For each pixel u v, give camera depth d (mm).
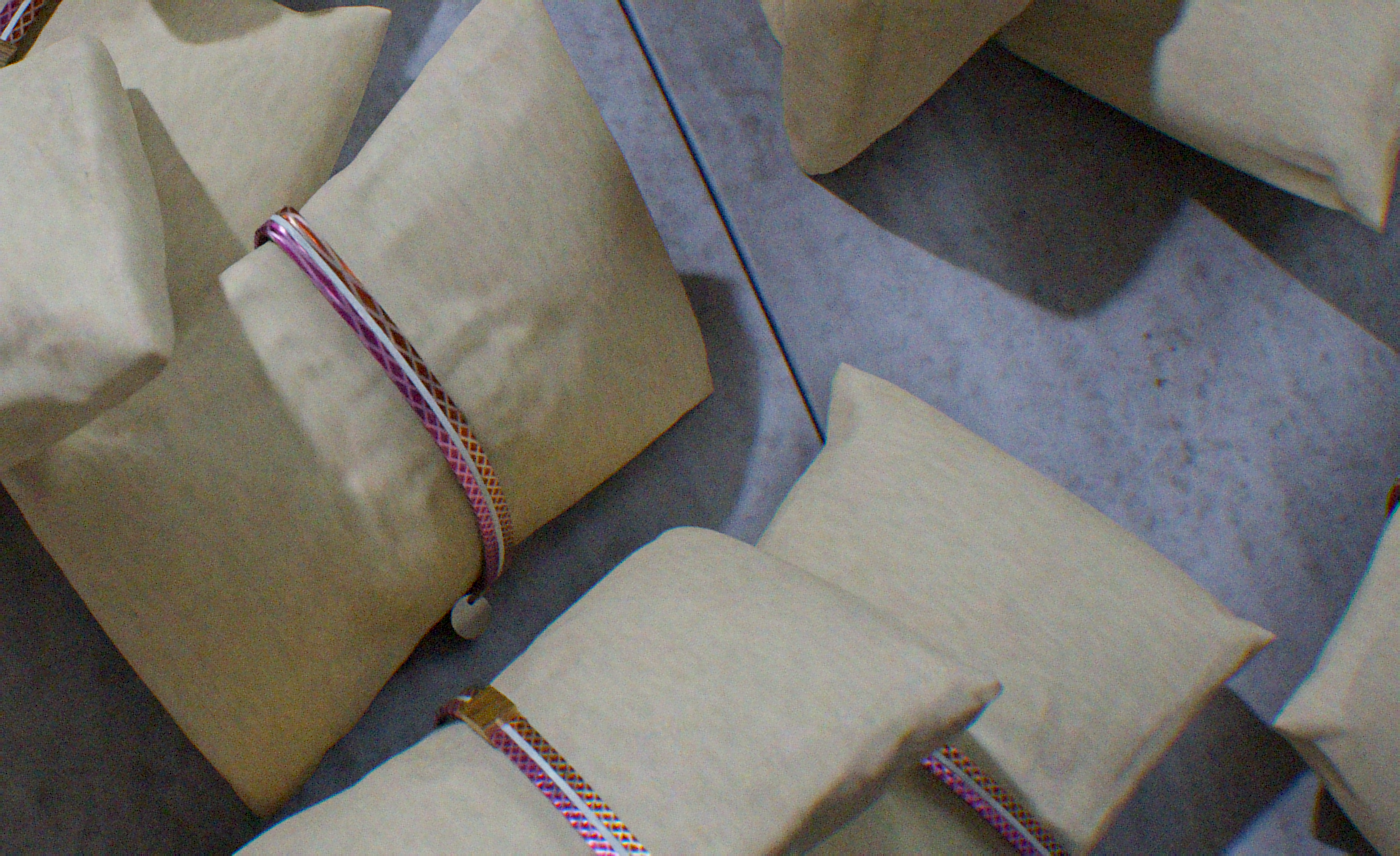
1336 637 396
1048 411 450
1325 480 446
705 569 386
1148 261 460
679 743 351
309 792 426
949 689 338
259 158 424
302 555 380
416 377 382
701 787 345
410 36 472
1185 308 457
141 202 357
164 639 384
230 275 382
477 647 435
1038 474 416
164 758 428
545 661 381
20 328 328
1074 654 387
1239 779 427
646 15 475
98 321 322
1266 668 434
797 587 372
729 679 354
